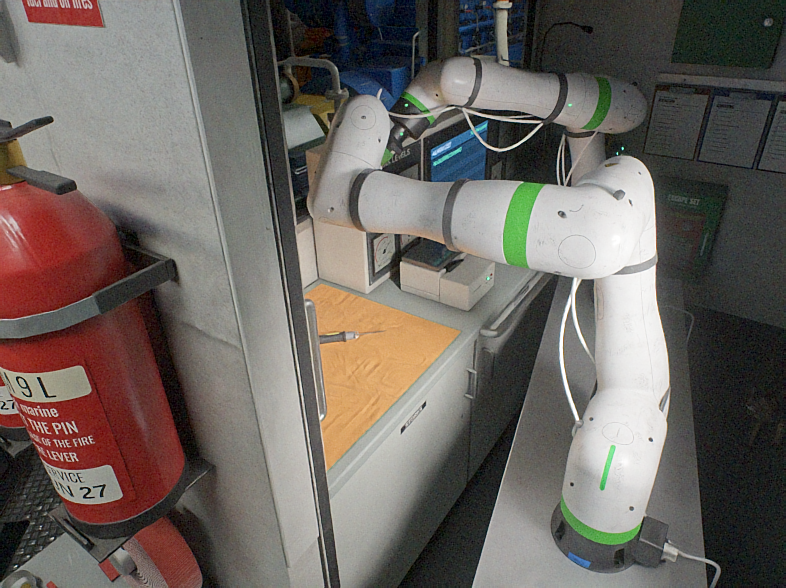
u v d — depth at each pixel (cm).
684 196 252.9
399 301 166.0
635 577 96.0
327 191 94.1
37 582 125.7
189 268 72.3
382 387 133.3
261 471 86.2
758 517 192.6
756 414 217.2
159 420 80.9
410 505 154.0
